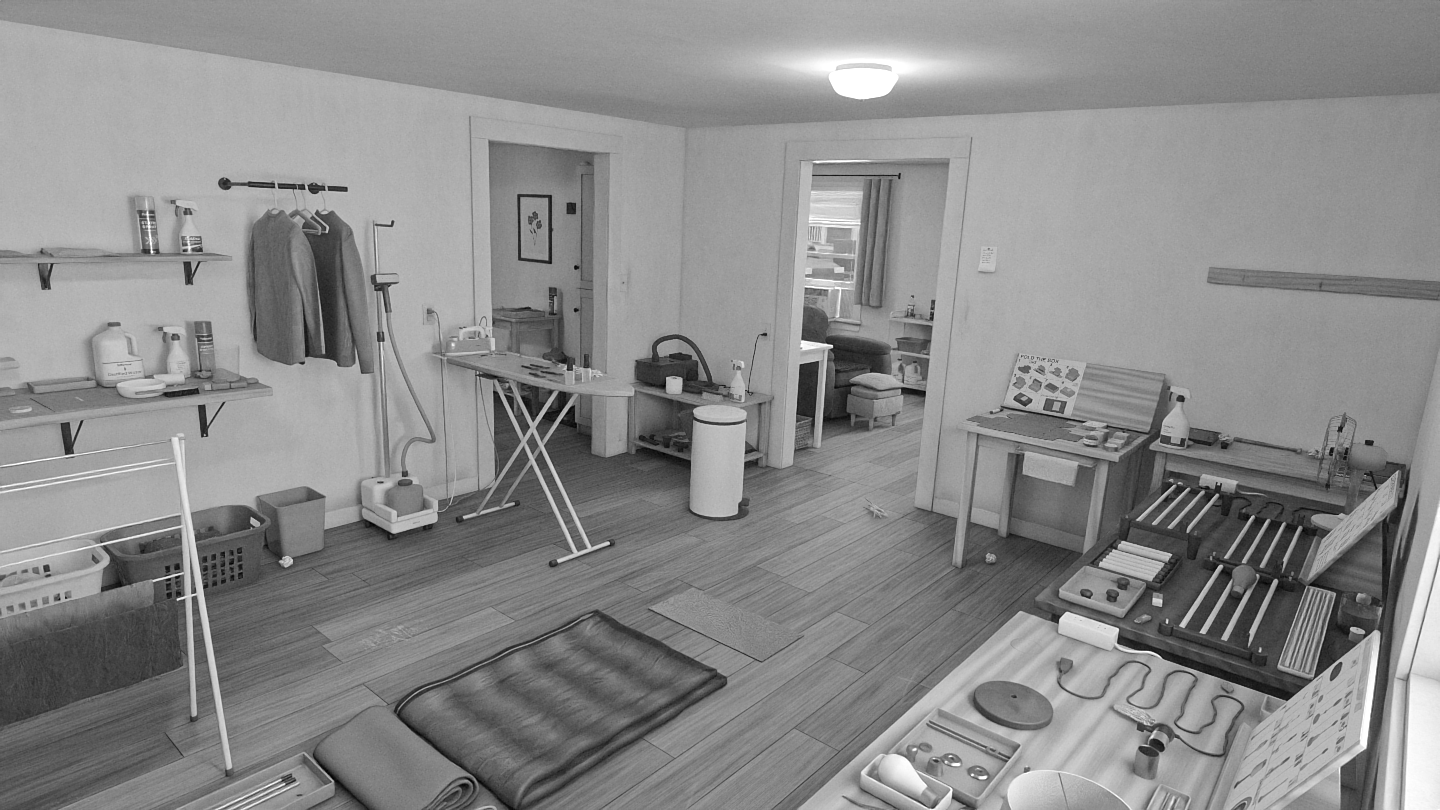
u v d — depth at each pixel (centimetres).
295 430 407.1
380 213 420.2
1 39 300.8
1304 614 208.1
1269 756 136.8
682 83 378.8
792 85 371.2
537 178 688.1
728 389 562.2
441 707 271.8
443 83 410.8
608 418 566.2
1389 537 268.5
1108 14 227.0
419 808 221.4
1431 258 331.4
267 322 367.2
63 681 214.0
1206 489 305.9
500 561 397.6
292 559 389.9
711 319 585.4
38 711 210.8
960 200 452.7
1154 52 272.1
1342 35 239.2
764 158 535.7
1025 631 195.6
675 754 261.1
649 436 583.6
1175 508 288.0
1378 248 341.6
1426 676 135.7
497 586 371.2
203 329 354.5
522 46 307.5
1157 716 163.4
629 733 264.8
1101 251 411.3
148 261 327.3
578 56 322.8
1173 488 287.5
